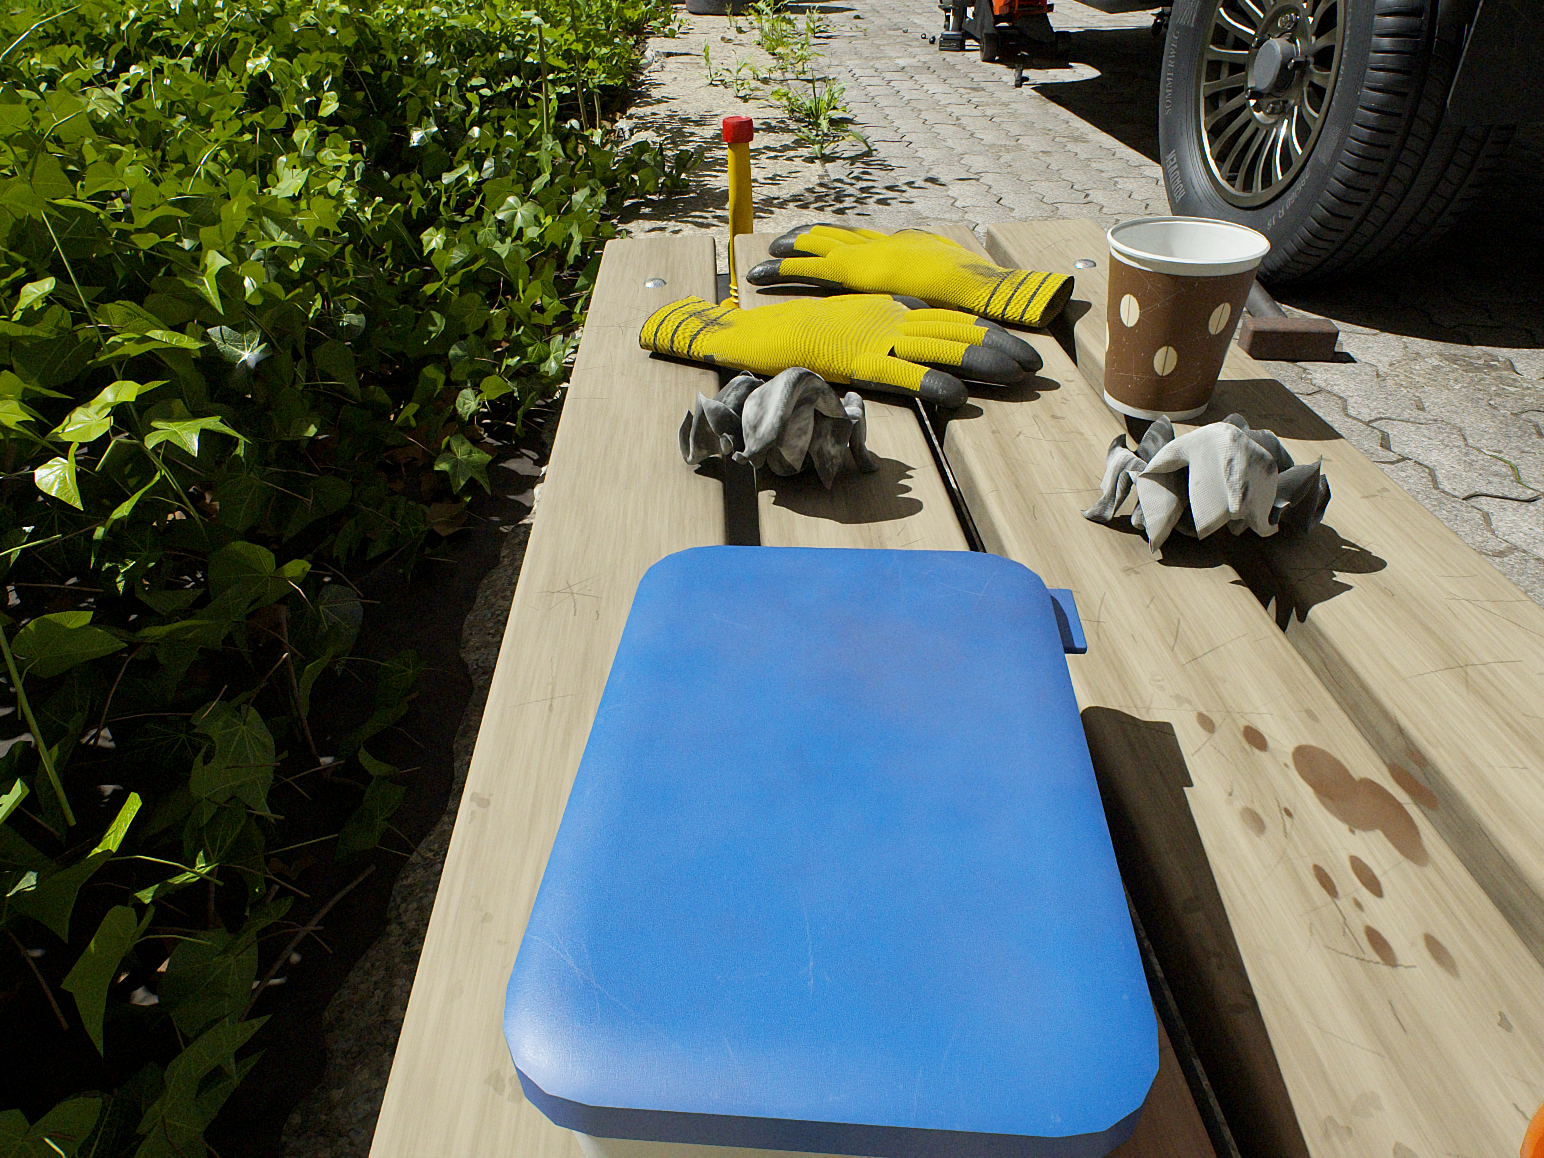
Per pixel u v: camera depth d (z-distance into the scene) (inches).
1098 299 26.91
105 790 37.30
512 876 11.70
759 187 107.36
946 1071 7.19
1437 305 73.95
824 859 8.82
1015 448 20.07
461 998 10.43
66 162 43.34
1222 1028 10.16
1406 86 60.37
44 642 22.23
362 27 110.52
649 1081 7.21
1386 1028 9.90
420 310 74.52
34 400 37.69
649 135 131.32
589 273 75.71
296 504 39.89
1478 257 82.49
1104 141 121.24
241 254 42.41
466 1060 9.87
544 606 16.07
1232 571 16.40
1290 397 21.67
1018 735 10.03
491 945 10.94
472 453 52.75
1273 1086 9.48
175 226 39.03
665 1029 7.54
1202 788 12.54
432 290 66.95
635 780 9.65
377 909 32.83
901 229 32.70
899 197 102.57
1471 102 55.07
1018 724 10.16
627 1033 7.51
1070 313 26.12
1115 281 20.08
